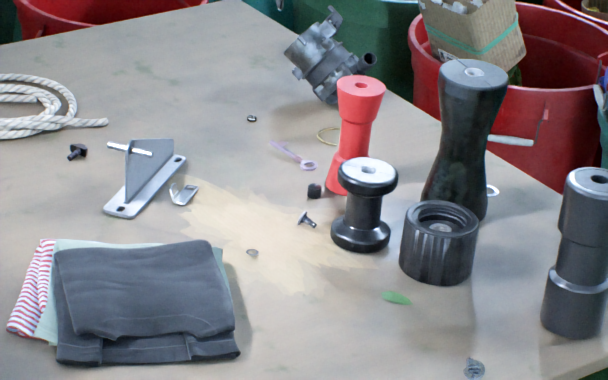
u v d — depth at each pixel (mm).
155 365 2017
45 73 2649
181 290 2094
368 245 2268
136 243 2247
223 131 2541
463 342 2121
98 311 2032
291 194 2398
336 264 2249
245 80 2696
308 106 2638
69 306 2042
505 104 3448
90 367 2001
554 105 3451
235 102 2626
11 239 2226
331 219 2348
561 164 3554
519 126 3477
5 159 2406
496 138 3455
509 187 2477
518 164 3525
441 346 2109
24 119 2466
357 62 2625
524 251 2325
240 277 2200
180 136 2514
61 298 2069
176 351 2030
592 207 2061
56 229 2258
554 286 2131
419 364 2071
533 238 2357
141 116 2557
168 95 2625
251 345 2071
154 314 2061
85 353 1999
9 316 2075
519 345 2127
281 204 2371
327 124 2593
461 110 2286
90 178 2382
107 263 2121
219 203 2356
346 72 2601
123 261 2137
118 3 3956
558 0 3831
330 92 2614
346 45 3831
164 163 2423
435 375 2054
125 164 2285
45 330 2036
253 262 2234
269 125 2571
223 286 2110
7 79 2610
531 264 2297
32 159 2413
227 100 2630
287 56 2635
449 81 2276
